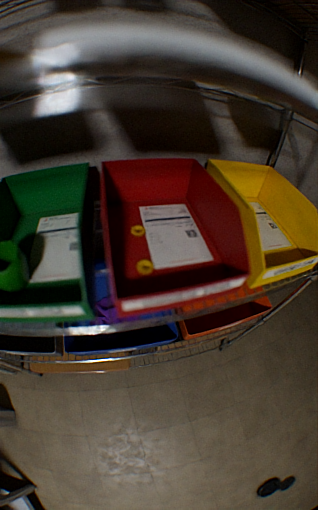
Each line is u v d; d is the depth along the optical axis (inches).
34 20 6.08
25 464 12.85
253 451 21.55
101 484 14.77
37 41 8.21
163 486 15.96
